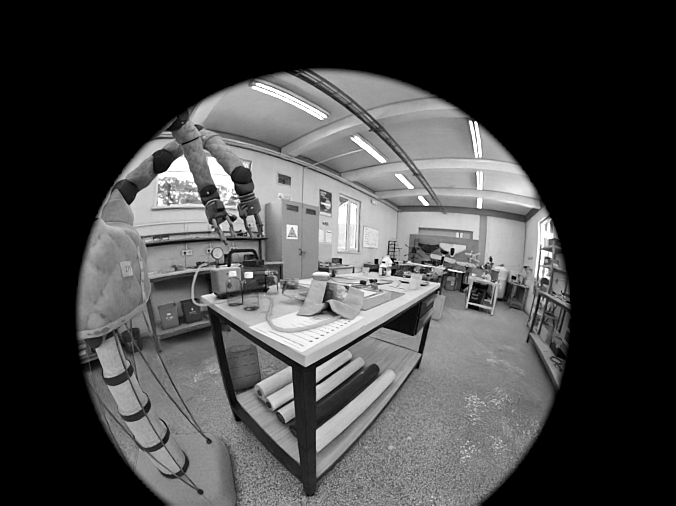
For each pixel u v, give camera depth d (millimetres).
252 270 902
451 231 6132
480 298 3741
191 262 2503
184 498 459
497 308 4173
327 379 1250
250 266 897
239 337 2388
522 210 3682
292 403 1024
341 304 654
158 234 1988
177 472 548
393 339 2436
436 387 1493
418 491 682
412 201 6207
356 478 804
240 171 542
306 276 3666
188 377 1519
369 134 2413
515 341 2251
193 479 562
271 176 3055
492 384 1420
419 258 7202
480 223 5261
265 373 1698
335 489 747
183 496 464
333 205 4450
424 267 4154
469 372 1654
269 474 809
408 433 1071
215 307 740
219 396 1351
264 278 951
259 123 2054
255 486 729
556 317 1902
